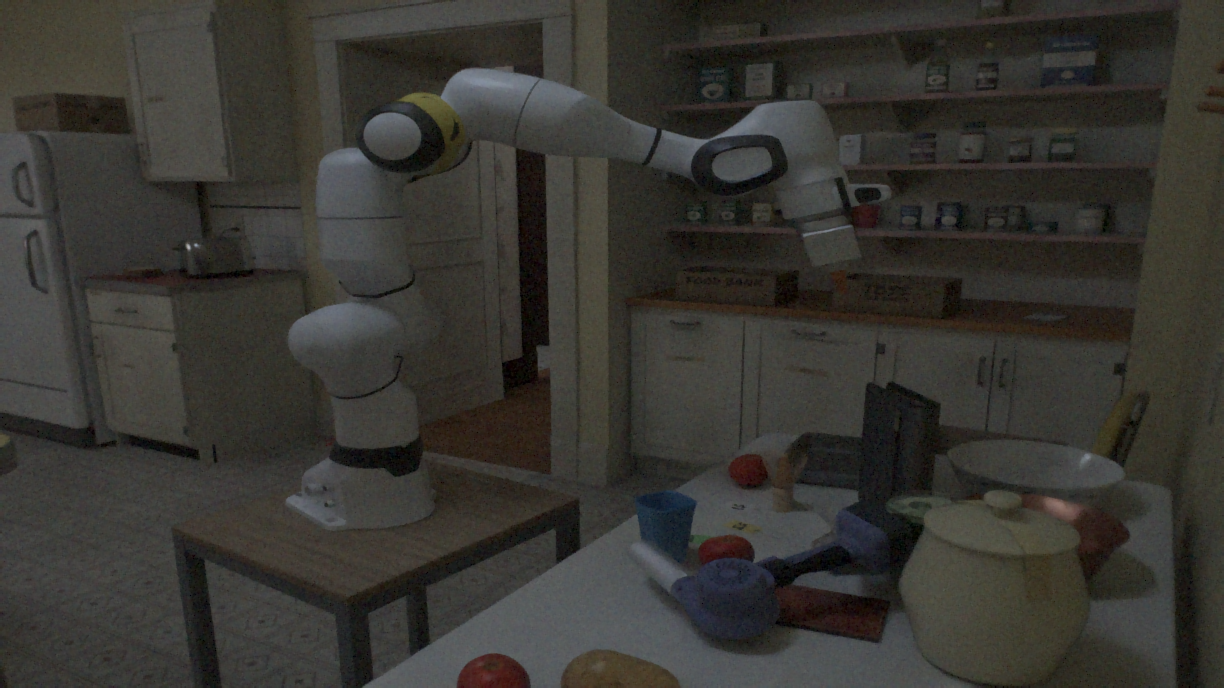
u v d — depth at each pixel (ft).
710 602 2.932
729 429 10.497
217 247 11.681
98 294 11.735
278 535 4.004
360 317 3.795
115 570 8.578
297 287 12.604
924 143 9.693
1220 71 2.122
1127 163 8.630
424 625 5.404
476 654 2.946
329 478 4.144
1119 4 9.223
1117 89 8.532
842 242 3.597
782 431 10.205
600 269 10.333
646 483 11.041
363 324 3.780
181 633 7.379
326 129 11.807
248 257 12.037
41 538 9.350
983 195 10.255
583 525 9.695
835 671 2.843
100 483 11.058
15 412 12.867
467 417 14.141
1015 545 2.641
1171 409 7.851
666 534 3.533
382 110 3.493
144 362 11.630
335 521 4.099
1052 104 9.717
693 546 3.817
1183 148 7.377
